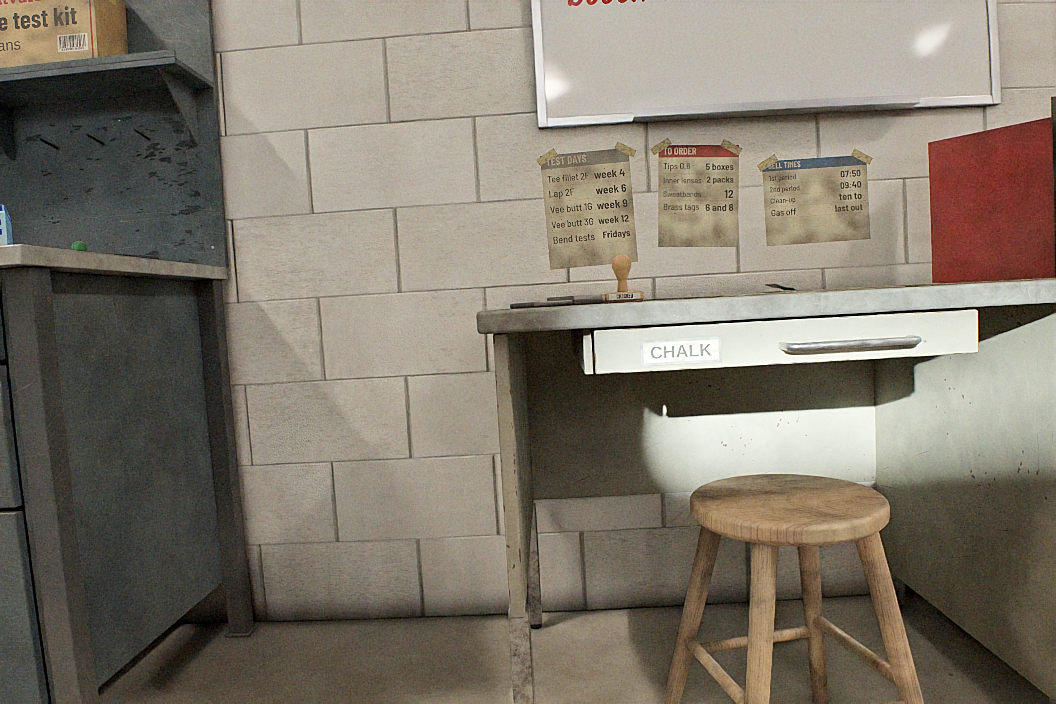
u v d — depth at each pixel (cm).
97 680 118.3
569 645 155.3
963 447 127.2
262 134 166.9
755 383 163.6
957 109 161.5
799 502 103.9
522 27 163.5
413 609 173.9
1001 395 115.2
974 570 125.1
